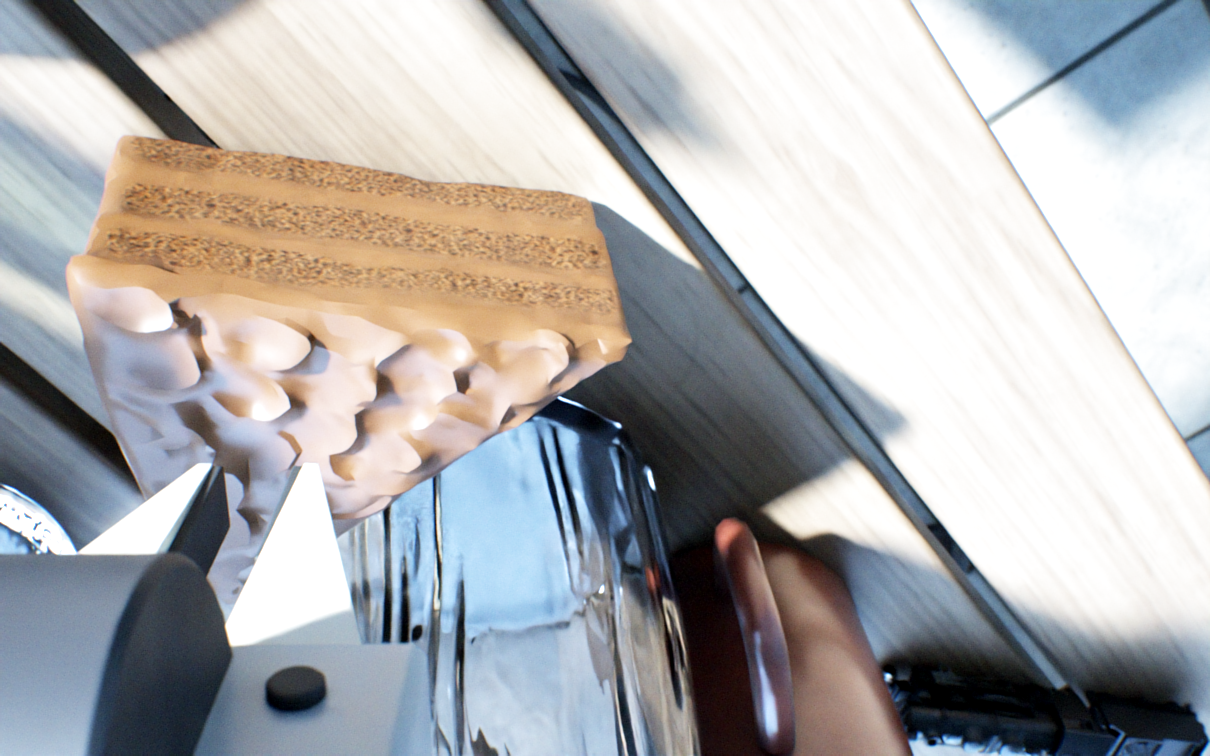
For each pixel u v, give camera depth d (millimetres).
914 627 452
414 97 338
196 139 348
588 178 354
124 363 291
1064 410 412
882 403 403
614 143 363
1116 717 465
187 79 329
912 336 392
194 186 318
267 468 307
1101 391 410
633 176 360
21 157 334
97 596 130
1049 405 410
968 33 1152
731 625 395
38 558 139
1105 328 398
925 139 360
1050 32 1160
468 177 350
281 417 299
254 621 209
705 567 414
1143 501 435
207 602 152
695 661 389
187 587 144
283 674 155
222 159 331
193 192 316
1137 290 1309
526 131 346
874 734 372
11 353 374
